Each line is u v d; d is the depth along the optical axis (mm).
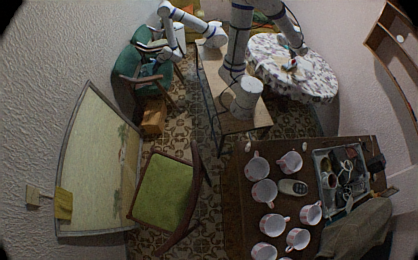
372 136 743
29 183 297
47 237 303
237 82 895
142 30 1455
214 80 1240
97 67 909
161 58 1310
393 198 454
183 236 851
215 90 1192
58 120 562
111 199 1002
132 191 1345
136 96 1457
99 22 737
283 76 1135
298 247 459
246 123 1073
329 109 1531
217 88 1201
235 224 730
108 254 813
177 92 1966
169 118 1796
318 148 686
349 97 1138
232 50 753
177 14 899
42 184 395
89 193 771
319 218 490
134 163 1470
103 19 772
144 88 1401
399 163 484
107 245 852
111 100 1210
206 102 1742
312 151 652
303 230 493
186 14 934
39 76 342
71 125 663
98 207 826
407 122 381
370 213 308
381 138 732
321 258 440
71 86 647
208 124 1773
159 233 1268
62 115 596
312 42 1536
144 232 1258
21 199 212
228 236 990
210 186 1450
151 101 1645
